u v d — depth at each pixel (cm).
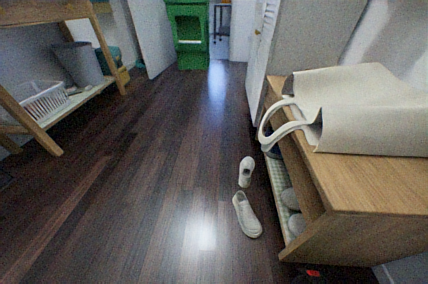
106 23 179.6
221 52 303.2
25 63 108.3
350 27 73.1
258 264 60.7
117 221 71.8
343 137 38.9
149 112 140.8
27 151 103.7
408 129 36.7
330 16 70.8
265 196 81.8
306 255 53.8
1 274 57.7
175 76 206.8
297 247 48.4
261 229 66.8
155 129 122.6
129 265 60.1
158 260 61.3
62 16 98.9
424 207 31.2
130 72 216.1
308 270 45.4
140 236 67.4
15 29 102.4
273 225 71.3
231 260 61.6
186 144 110.4
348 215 32.1
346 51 78.8
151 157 101.0
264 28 97.3
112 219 72.5
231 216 74.0
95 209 75.8
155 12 186.2
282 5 69.3
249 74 147.1
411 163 39.6
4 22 73.2
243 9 216.3
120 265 60.0
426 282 45.0
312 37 76.5
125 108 145.5
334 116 38.9
